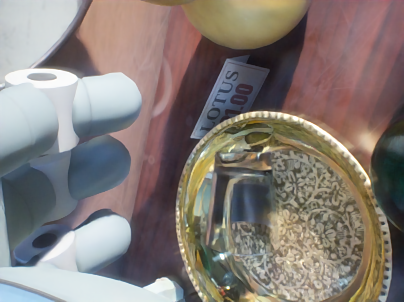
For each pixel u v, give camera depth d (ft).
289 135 0.903
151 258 1.273
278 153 0.948
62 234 0.613
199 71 1.079
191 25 1.080
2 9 0.689
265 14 0.737
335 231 0.880
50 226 0.633
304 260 0.934
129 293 0.173
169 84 1.151
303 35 0.887
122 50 1.089
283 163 0.943
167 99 1.162
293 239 0.946
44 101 0.469
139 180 1.273
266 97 0.960
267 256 0.995
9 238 0.493
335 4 0.837
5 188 0.503
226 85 0.919
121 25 1.059
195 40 1.077
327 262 0.898
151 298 0.176
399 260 0.808
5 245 0.274
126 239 0.651
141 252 1.300
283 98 0.932
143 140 1.262
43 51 0.764
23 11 0.713
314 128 0.782
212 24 0.772
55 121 0.481
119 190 1.269
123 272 1.369
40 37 0.750
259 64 0.963
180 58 1.116
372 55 0.802
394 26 0.772
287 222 0.952
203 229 1.063
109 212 0.657
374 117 0.811
